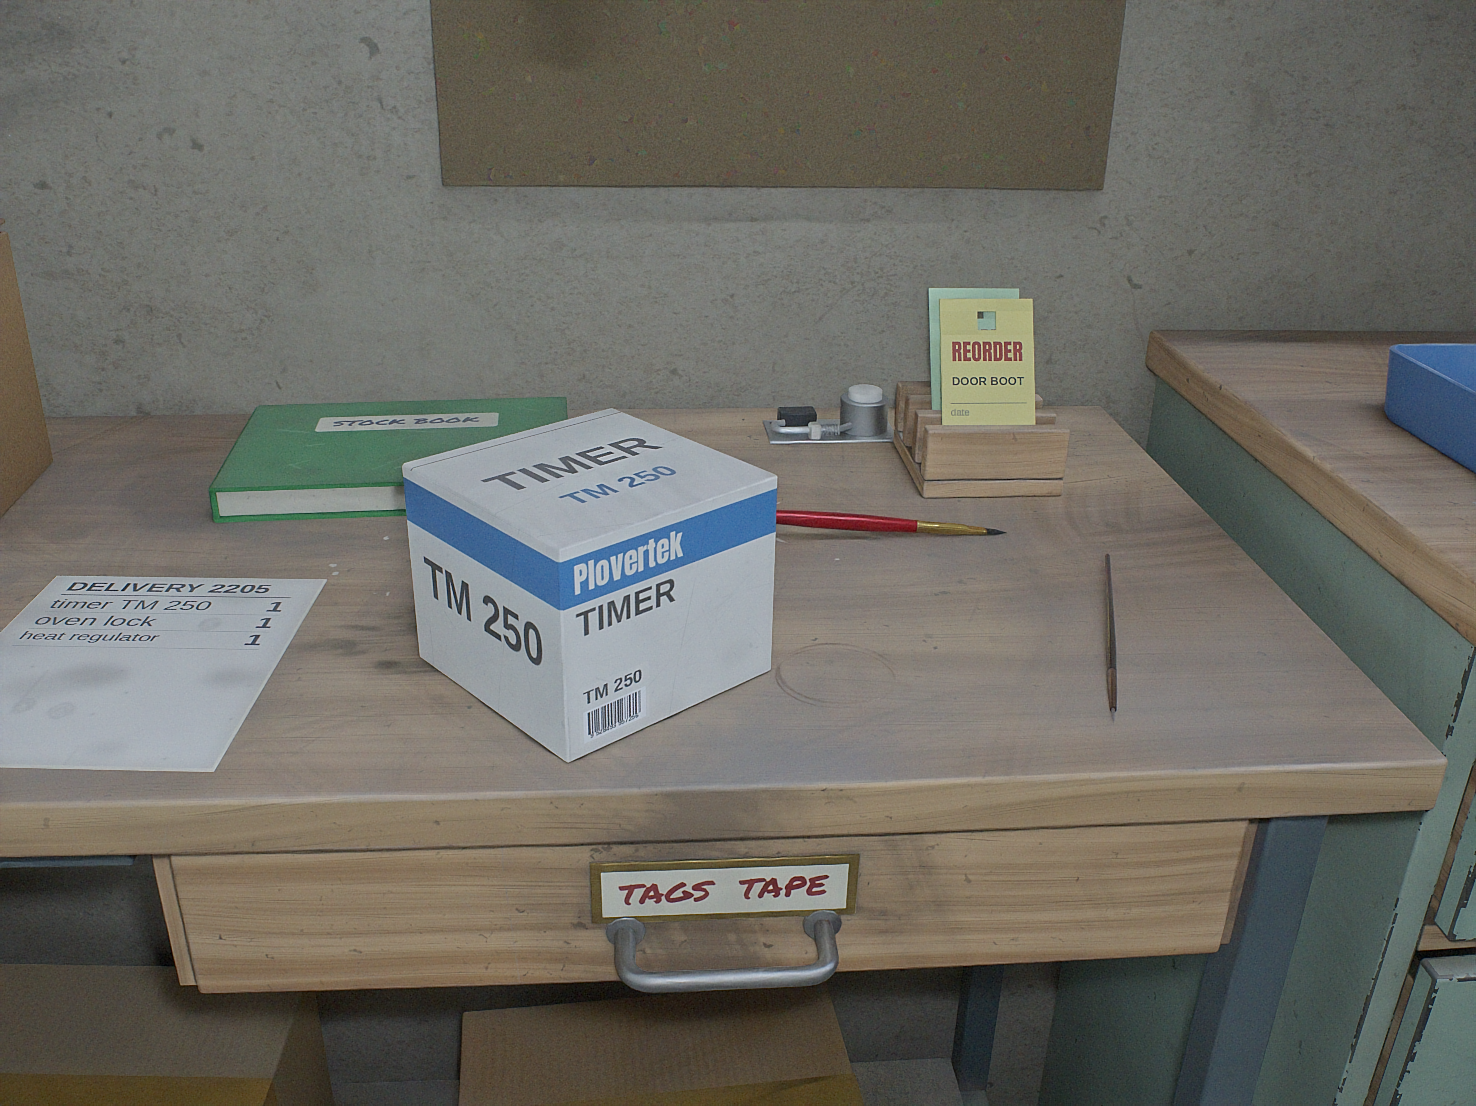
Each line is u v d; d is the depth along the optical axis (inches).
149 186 35.23
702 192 36.49
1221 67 36.07
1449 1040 27.86
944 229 37.44
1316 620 30.24
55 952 45.82
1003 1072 51.78
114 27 33.48
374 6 33.80
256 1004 39.42
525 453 24.01
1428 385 29.54
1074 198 37.33
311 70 34.33
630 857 23.06
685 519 22.05
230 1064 37.27
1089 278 38.36
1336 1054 29.42
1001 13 34.47
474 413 35.24
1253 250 38.37
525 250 36.79
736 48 34.35
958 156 35.97
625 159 35.34
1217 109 36.56
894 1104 47.36
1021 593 28.14
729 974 22.54
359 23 33.94
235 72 34.20
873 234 37.35
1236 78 36.23
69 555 28.98
